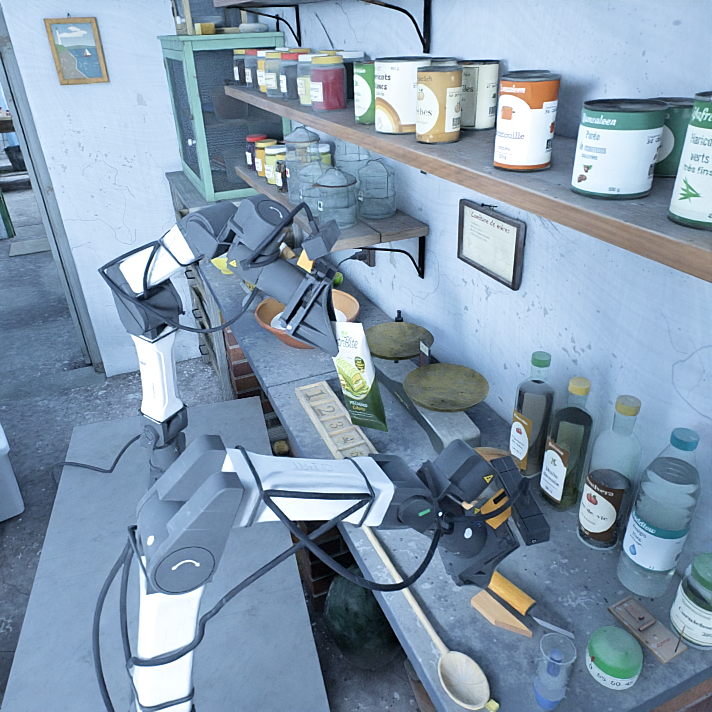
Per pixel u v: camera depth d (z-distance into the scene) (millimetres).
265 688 817
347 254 2057
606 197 629
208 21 2325
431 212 1446
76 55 2498
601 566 972
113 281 975
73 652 875
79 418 2877
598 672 793
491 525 748
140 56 2601
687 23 746
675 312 857
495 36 1089
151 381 1089
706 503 881
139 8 2523
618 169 612
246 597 949
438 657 843
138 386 3115
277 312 1747
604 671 785
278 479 572
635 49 823
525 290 1171
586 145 625
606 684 794
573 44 924
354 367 876
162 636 592
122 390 3086
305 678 828
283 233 792
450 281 1434
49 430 2797
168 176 2748
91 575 998
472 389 1244
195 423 1372
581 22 900
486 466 698
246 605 936
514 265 1146
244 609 929
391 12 1416
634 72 833
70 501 1158
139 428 1362
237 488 524
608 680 787
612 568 968
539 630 875
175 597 564
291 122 2306
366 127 1123
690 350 847
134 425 1374
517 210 1140
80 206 2775
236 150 2276
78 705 806
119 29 2528
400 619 899
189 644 596
